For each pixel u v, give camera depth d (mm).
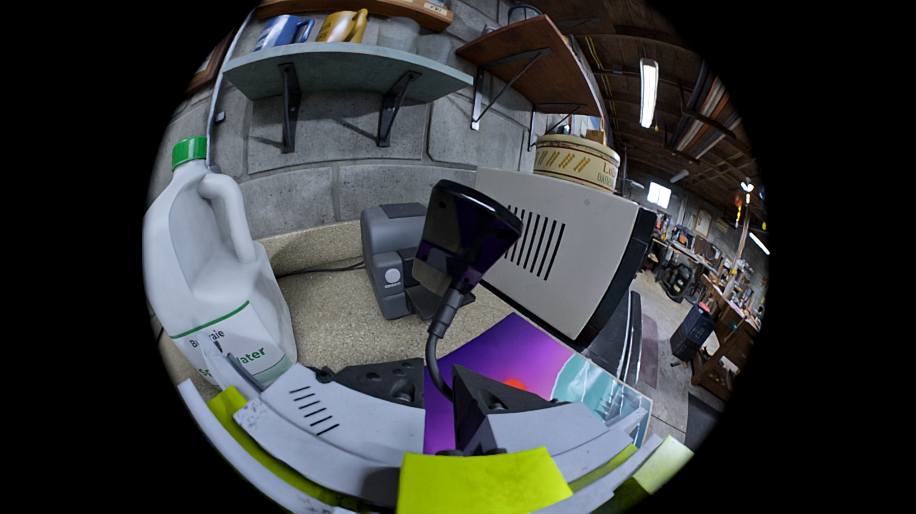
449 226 77
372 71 161
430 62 166
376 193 355
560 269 267
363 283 286
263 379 73
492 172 340
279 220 234
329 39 79
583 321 239
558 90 357
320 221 296
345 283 277
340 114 231
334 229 306
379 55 124
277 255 236
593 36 357
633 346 228
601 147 192
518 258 333
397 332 207
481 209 62
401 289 204
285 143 183
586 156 210
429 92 263
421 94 273
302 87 138
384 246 206
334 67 121
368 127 279
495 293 401
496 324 237
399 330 211
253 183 168
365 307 236
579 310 244
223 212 82
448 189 62
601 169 209
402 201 402
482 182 367
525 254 319
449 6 170
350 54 104
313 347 152
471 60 304
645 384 578
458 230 76
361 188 329
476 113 406
